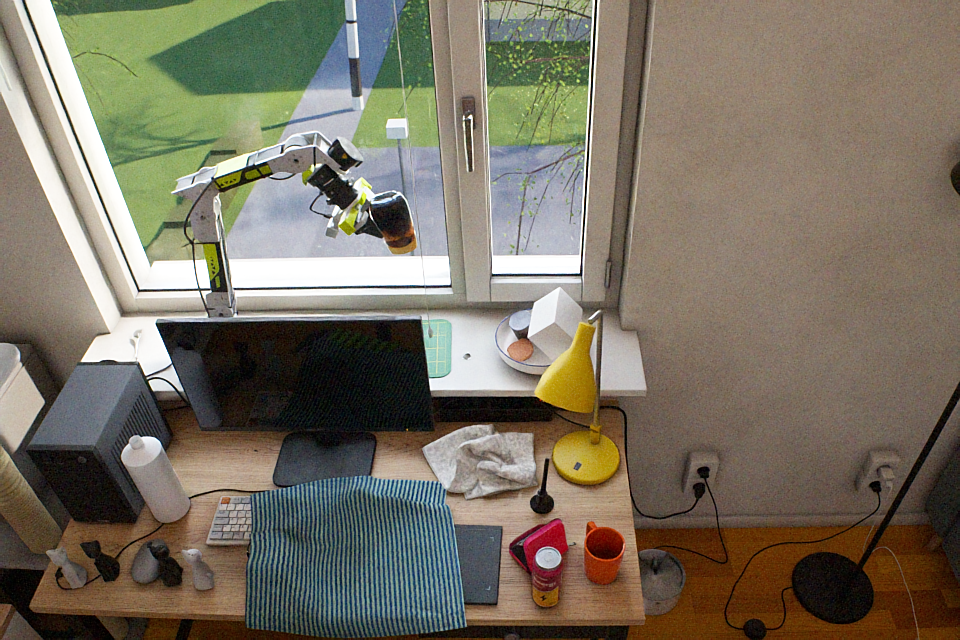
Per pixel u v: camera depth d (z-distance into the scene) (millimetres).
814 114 1485
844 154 1544
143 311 1995
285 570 1457
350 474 1716
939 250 1705
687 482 2259
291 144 1496
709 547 2420
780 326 1880
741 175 1588
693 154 1557
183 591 1512
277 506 1641
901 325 1867
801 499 2380
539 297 1916
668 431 2162
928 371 1977
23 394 1892
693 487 2270
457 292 1937
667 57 1415
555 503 1660
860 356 1945
